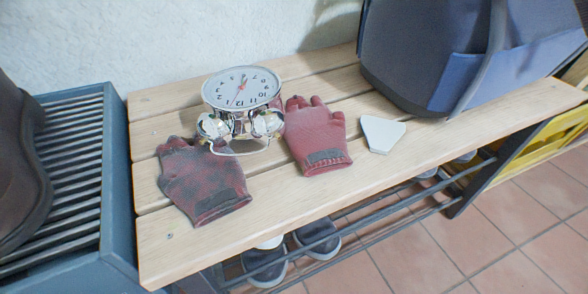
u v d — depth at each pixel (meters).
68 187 0.321
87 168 0.346
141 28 0.436
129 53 0.453
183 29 0.464
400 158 0.381
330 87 0.493
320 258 0.603
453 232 0.795
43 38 0.395
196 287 0.347
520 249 0.764
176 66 0.502
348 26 0.608
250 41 0.532
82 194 0.315
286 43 0.569
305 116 0.409
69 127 0.396
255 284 0.568
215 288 0.394
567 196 0.885
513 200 0.871
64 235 0.282
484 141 0.422
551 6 0.348
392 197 0.874
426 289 0.690
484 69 0.337
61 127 0.392
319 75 0.519
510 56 0.336
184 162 0.353
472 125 0.430
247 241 0.302
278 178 0.356
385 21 0.400
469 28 0.320
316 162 0.349
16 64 0.403
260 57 0.566
